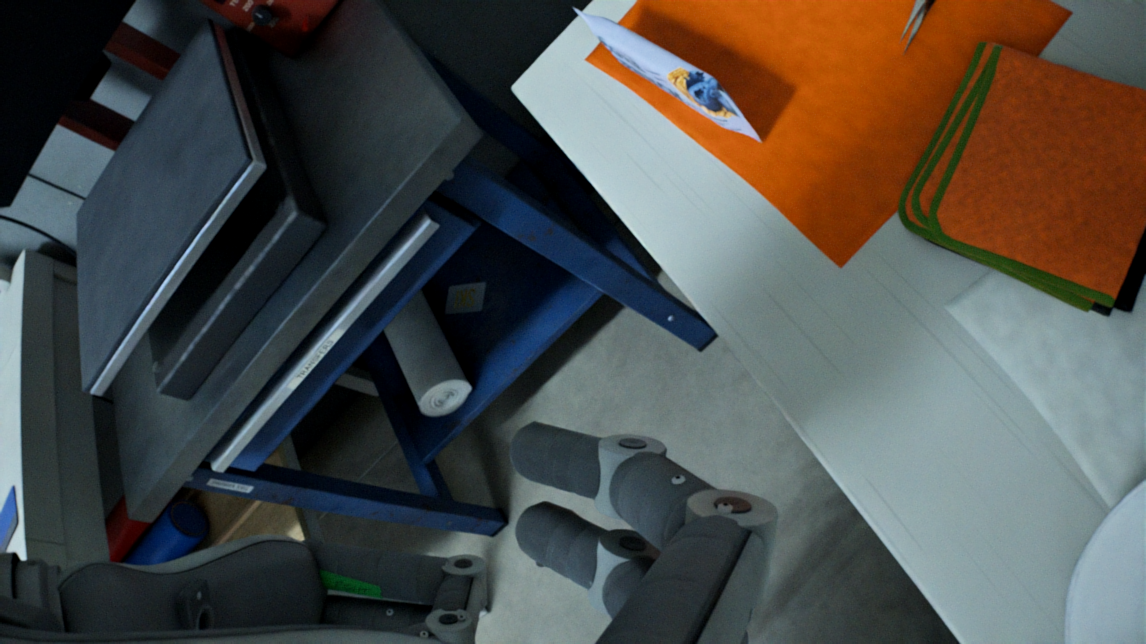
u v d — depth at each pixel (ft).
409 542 5.597
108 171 3.408
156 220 2.806
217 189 2.538
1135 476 0.957
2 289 4.005
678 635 0.295
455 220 2.997
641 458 0.510
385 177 2.731
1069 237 1.080
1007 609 1.015
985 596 1.041
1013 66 1.198
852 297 1.322
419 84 2.793
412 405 5.062
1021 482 1.062
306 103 3.288
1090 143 1.095
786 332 1.378
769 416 4.274
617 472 0.512
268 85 3.492
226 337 2.969
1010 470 1.077
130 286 2.775
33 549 2.813
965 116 1.247
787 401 1.337
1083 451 1.016
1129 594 0.692
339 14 3.389
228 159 2.560
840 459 1.248
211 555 0.780
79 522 3.134
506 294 4.862
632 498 0.486
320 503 3.984
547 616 4.712
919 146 1.321
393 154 2.747
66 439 3.408
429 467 4.932
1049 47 1.217
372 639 0.218
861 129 1.403
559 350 5.319
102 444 5.456
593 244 3.602
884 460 1.203
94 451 3.500
